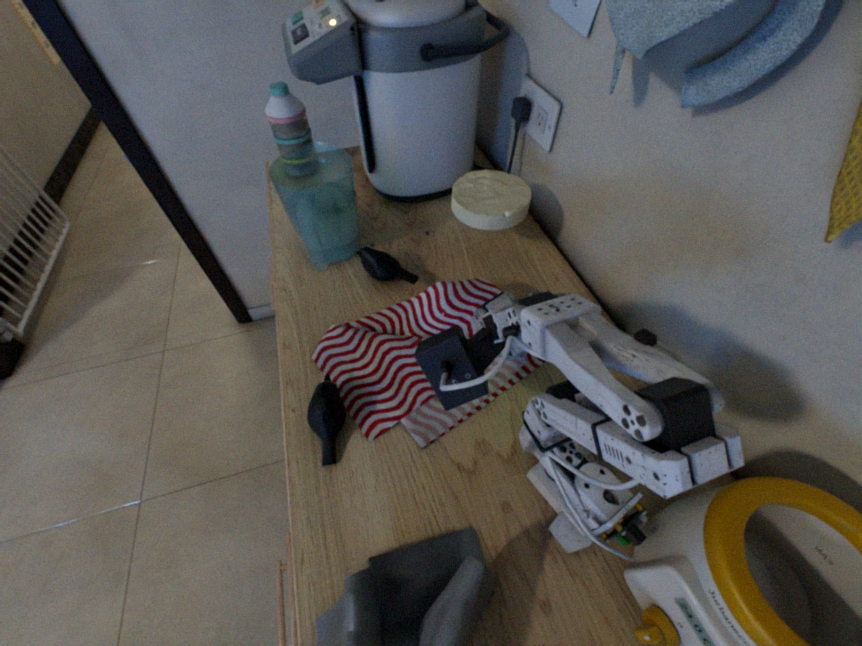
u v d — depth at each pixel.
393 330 0.533
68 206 2.232
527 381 0.484
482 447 0.434
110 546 1.136
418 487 0.409
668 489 0.202
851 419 0.303
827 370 0.310
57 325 1.673
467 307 0.498
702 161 0.370
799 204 0.301
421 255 0.635
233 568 1.093
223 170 1.159
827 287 0.297
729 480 0.404
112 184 2.365
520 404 0.465
